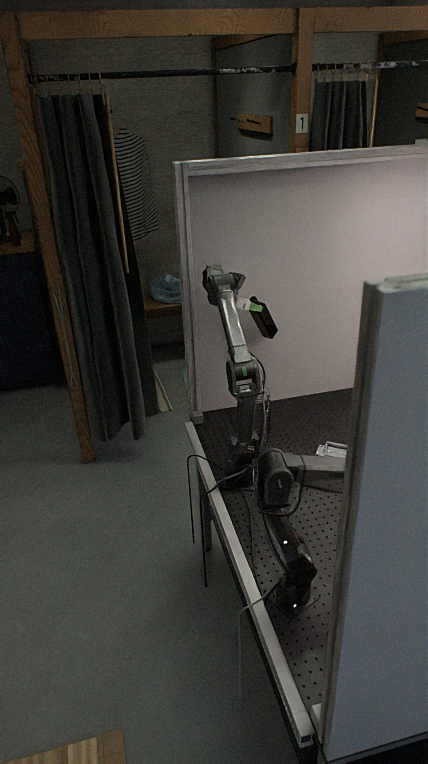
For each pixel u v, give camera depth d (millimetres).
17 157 3505
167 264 4093
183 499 2714
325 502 1625
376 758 1432
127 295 2582
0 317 3491
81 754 1665
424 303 579
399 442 666
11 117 3394
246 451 1634
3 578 2315
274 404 2136
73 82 3393
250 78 2951
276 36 2540
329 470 1119
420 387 632
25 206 3652
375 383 614
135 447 3127
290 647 1211
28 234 3631
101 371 2710
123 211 2500
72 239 2412
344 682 892
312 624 1261
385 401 630
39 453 3114
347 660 864
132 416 2832
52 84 3369
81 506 2699
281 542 1202
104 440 2896
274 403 2143
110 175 2444
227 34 2232
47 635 2062
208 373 2034
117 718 1778
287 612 1285
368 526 725
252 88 2946
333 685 907
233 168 1668
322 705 984
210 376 2042
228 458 1838
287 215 1820
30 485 2861
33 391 3770
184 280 1799
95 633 2061
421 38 3333
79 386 2781
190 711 1788
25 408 3569
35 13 2036
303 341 2068
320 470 1116
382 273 2012
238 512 1603
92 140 2215
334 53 3708
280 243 1861
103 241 2561
